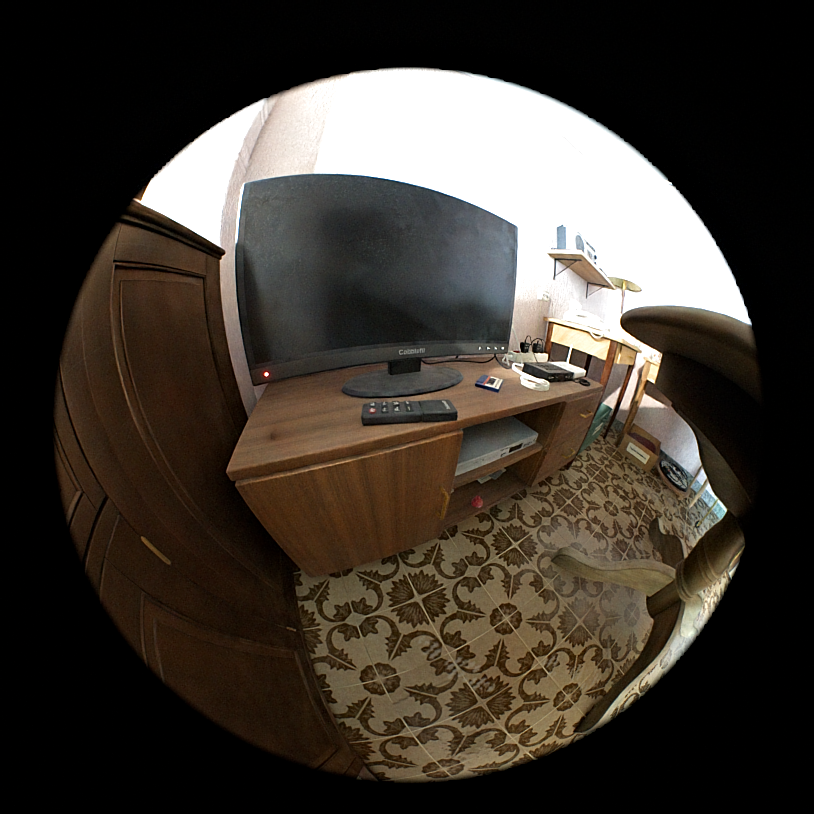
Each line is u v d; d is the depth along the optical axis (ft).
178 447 0.593
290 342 1.156
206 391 0.917
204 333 0.865
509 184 1.489
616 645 0.589
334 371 2.062
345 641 1.206
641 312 0.374
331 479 1.033
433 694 0.771
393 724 0.472
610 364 2.089
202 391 0.869
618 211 1.689
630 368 2.976
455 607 1.543
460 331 1.694
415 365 1.774
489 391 1.641
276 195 0.590
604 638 0.761
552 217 1.964
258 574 0.985
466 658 1.071
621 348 2.057
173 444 0.558
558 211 1.907
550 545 2.011
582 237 1.823
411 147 0.971
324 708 0.452
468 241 1.283
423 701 0.708
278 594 1.079
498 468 1.870
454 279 1.424
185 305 0.601
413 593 1.690
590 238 2.421
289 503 0.993
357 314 1.269
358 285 1.171
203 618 0.315
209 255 0.693
